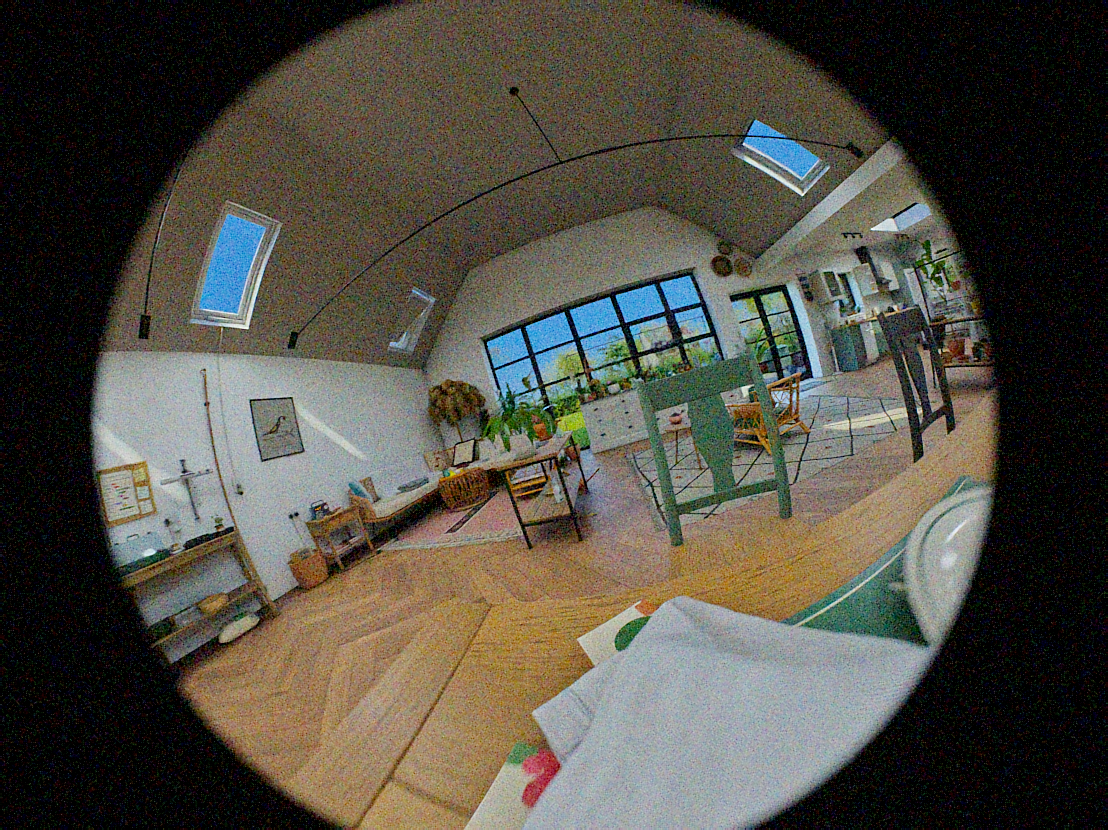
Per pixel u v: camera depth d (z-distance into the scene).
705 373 0.611
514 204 3.145
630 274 4.014
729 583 0.147
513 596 1.216
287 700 0.424
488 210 3.120
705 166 2.233
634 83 1.239
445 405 3.985
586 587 1.139
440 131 1.560
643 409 0.662
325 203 1.585
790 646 0.067
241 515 1.344
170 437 0.795
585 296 4.234
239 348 1.537
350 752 0.055
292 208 1.306
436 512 3.370
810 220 1.791
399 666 0.142
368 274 2.709
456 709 0.102
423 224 2.928
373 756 0.057
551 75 1.145
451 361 4.913
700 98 1.229
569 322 4.574
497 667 0.138
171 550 0.562
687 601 0.123
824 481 1.024
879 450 0.885
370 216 2.181
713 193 2.644
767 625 0.086
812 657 0.054
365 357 3.458
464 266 4.411
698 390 0.626
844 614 0.065
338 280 2.347
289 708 0.387
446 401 4.001
